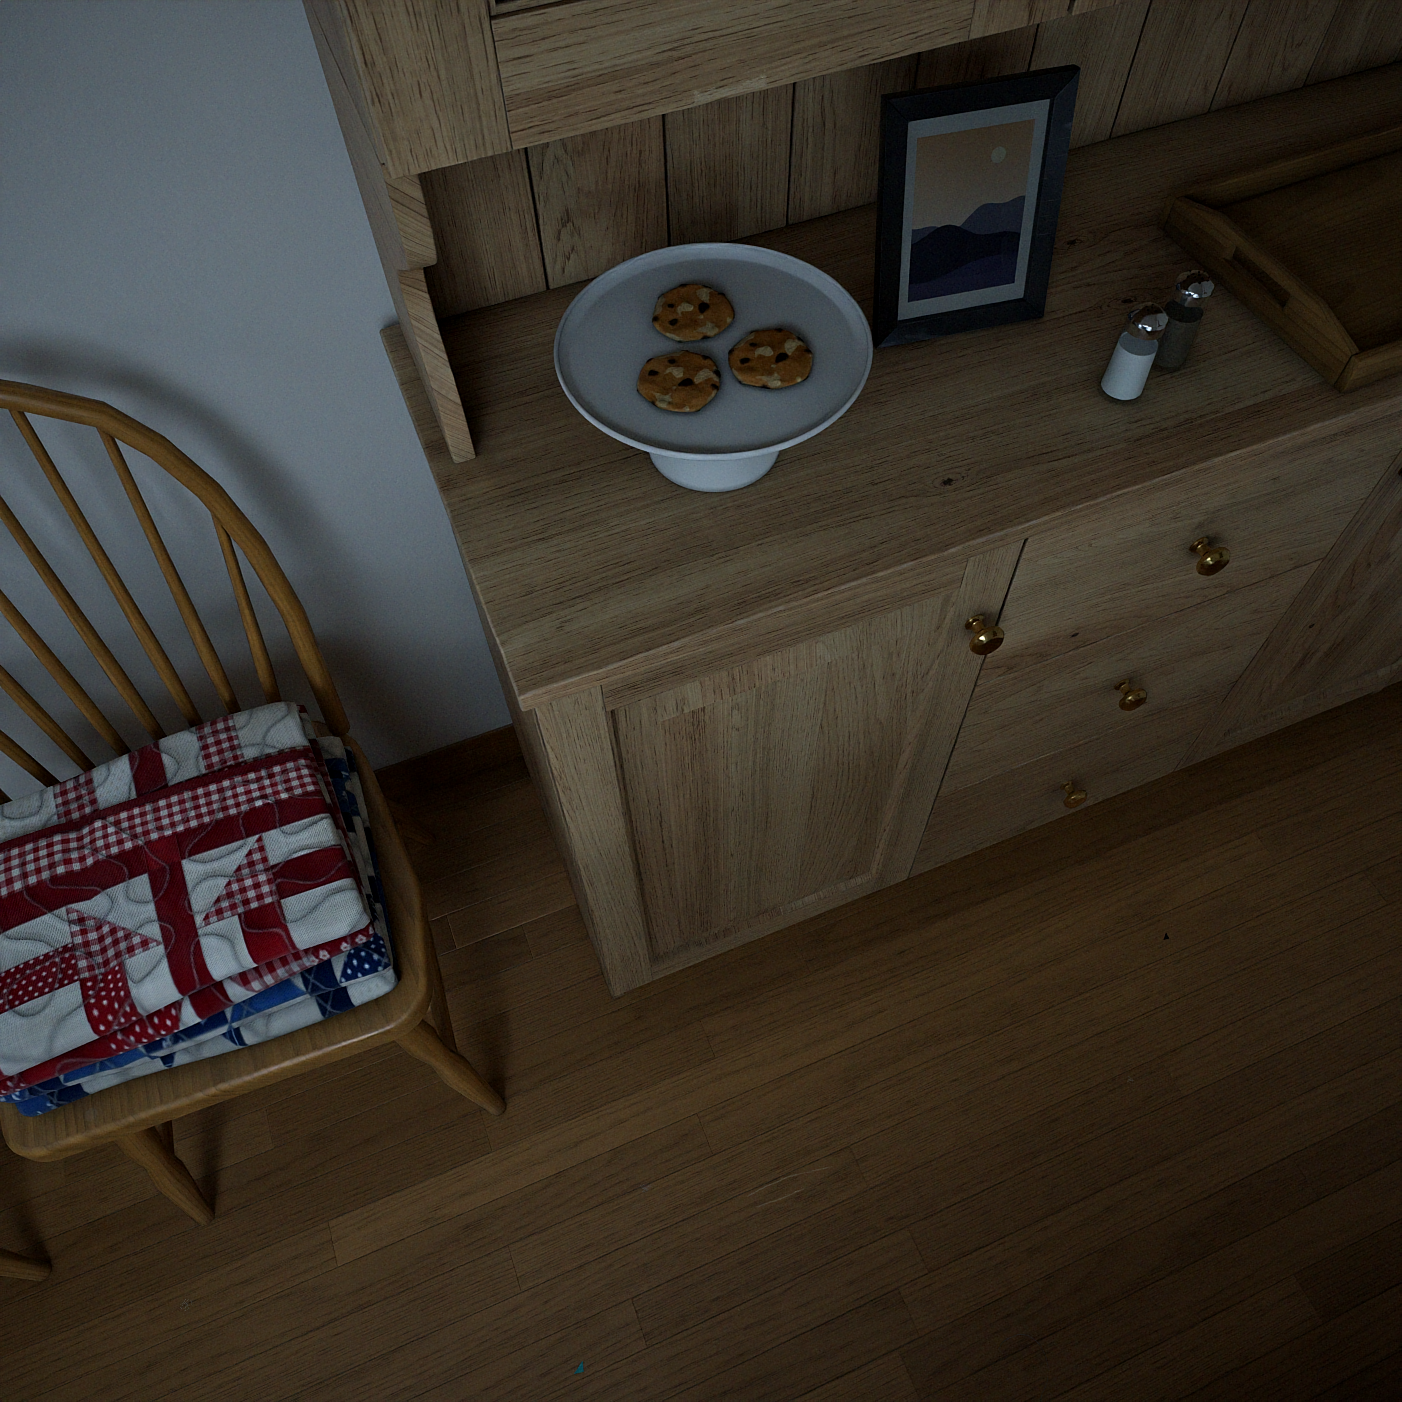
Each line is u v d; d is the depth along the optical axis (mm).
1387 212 1107
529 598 875
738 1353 1325
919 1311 1345
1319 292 1044
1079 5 693
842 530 908
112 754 1409
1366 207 1112
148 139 863
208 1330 1345
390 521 1277
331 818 1051
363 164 761
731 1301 1354
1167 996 1546
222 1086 1060
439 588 1398
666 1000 1553
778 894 1418
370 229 990
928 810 1382
